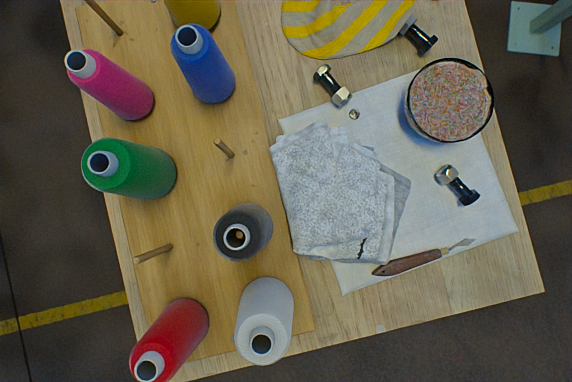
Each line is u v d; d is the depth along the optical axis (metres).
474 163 0.405
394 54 0.412
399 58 0.411
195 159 0.389
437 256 0.387
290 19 0.411
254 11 0.414
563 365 1.178
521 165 1.207
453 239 0.401
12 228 1.202
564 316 1.185
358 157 0.360
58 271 1.195
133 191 0.310
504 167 0.406
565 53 1.224
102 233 1.201
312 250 0.358
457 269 0.401
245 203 0.367
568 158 1.208
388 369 1.179
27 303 1.191
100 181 0.283
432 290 0.400
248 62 0.393
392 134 0.407
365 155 0.365
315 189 0.342
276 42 0.413
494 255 0.401
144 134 0.390
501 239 0.402
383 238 0.350
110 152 0.282
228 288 0.383
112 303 1.190
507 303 1.187
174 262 0.384
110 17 0.396
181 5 0.334
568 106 1.216
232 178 0.388
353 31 0.410
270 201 0.387
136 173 0.290
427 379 1.177
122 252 0.402
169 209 0.386
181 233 0.385
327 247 0.356
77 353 1.184
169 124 0.390
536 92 1.218
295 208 0.348
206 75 0.313
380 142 0.406
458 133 0.370
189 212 0.386
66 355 1.183
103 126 0.391
